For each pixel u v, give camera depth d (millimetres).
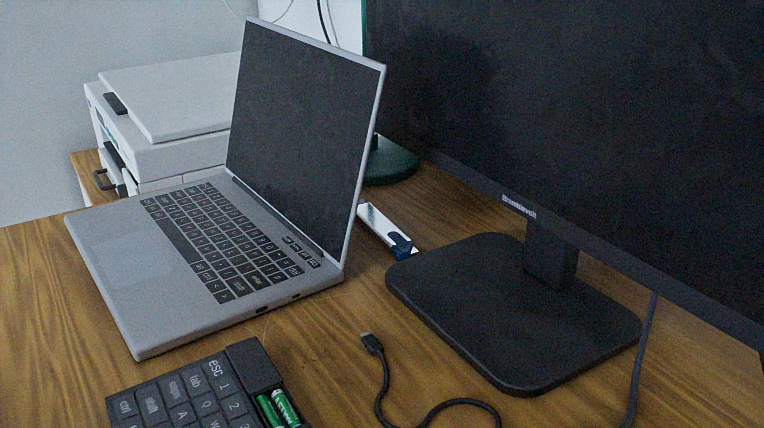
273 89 746
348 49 1101
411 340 571
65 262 696
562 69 478
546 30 481
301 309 614
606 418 486
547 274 617
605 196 475
